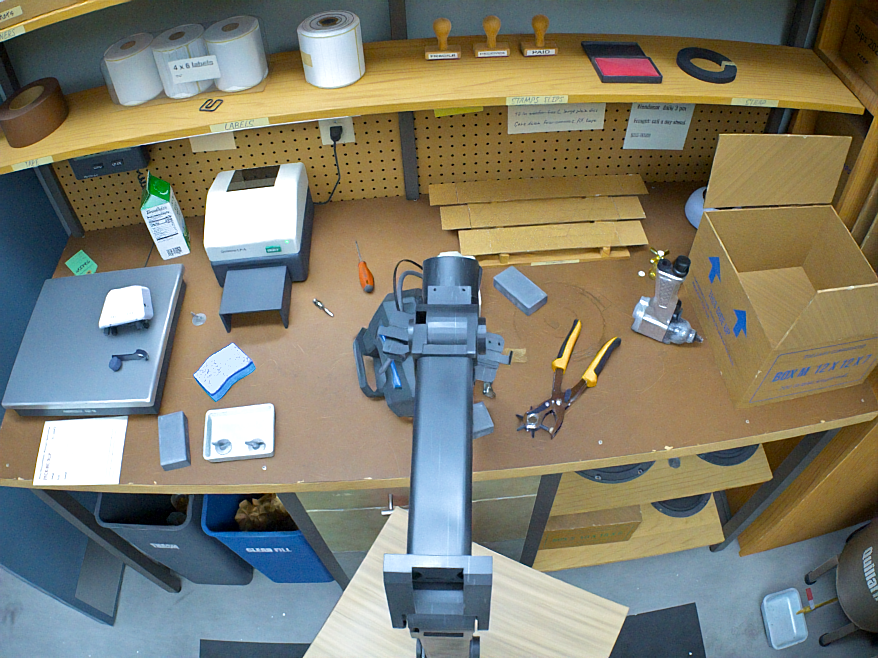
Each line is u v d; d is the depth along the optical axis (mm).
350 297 1228
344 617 846
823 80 1028
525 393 1078
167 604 1655
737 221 1117
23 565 1204
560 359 1091
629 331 1155
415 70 1015
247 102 977
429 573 484
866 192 1118
